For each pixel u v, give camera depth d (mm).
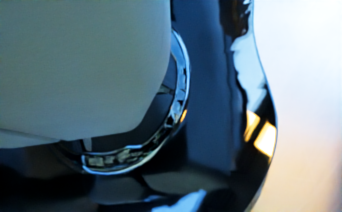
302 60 185
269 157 103
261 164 103
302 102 181
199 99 111
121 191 109
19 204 112
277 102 183
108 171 111
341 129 176
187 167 107
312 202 171
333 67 182
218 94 110
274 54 187
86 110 54
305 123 179
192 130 109
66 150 110
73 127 66
